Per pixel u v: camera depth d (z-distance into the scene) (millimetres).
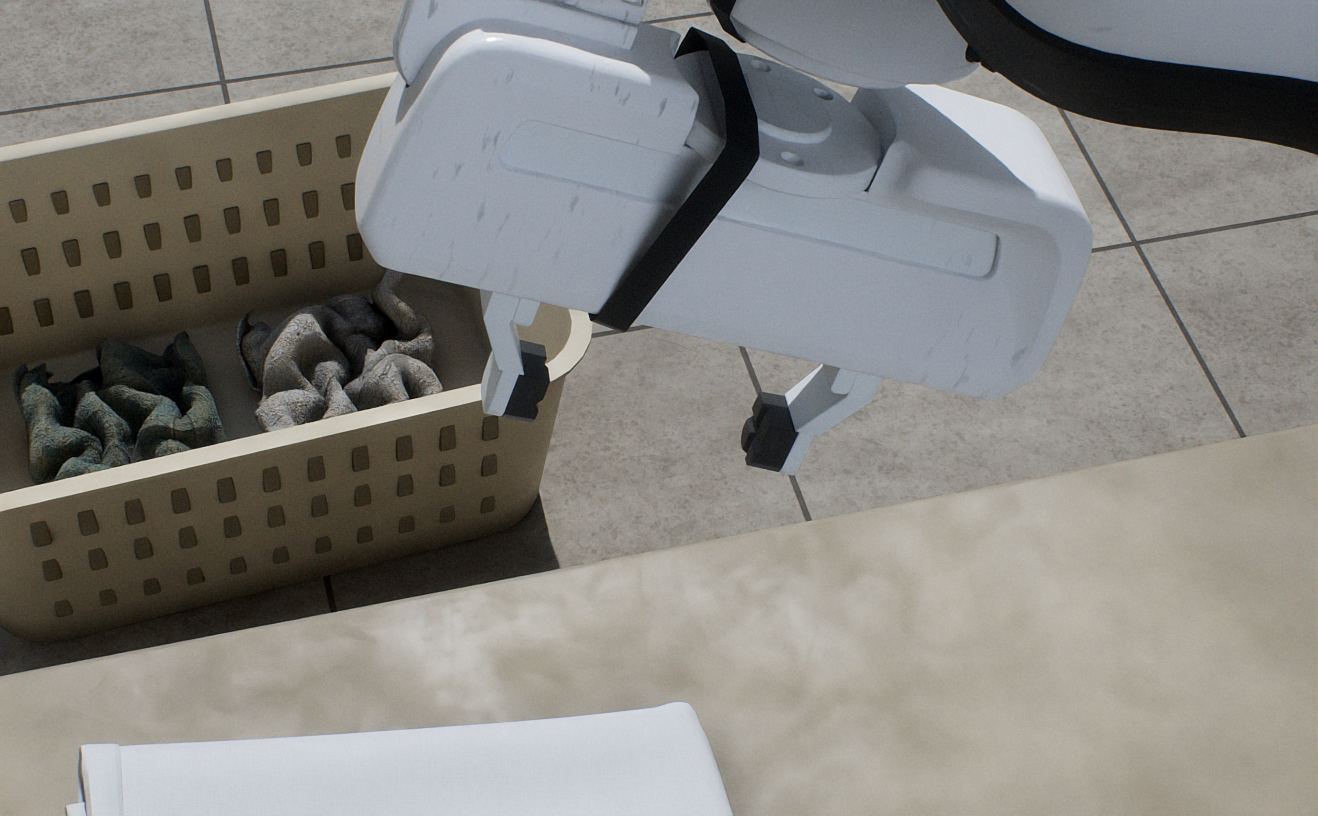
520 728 786
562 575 878
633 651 856
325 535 1899
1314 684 861
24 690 832
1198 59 389
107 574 1835
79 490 1701
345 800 748
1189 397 2147
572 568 881
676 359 2148
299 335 2024
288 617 1932
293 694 836
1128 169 2353
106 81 2367
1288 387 2162
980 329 609
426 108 544
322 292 2159
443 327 2154
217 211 2047
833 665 856
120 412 2009
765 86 582
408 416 1764
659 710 811
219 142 1994
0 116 2324
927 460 2081
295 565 1924
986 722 843
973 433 2105
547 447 1948
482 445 1863
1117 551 899
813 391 639
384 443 1810
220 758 745
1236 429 2124
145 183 1995
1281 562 899
